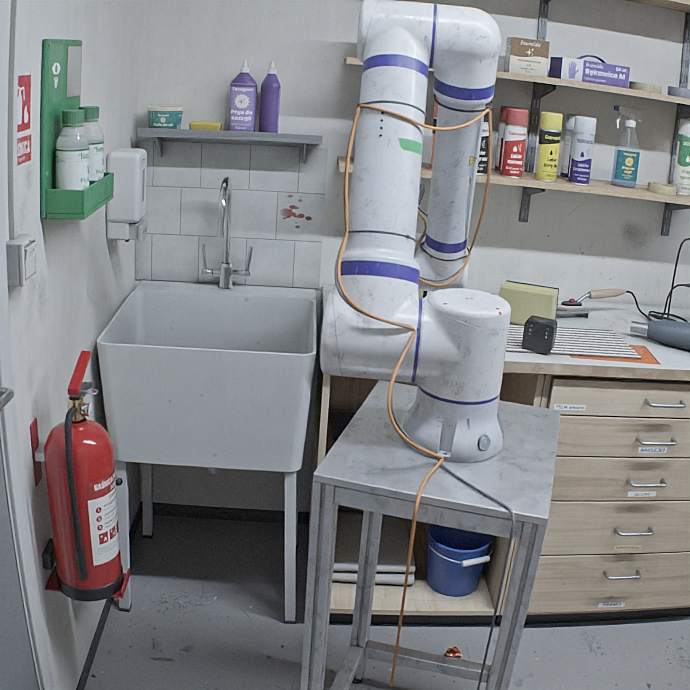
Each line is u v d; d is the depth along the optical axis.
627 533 2.193
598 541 2.239
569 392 2.082
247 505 2.853
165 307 2.480
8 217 1.383
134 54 2.277
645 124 2.445
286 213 2.514
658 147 2.470
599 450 2.141
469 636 2.325
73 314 1.871
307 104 2.413
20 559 1.499
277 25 2.332
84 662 2.011
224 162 2.458
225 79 2.381
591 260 2.590
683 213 2.542
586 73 2.208
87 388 1.628
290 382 2.057
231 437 2.115
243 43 2.347
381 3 1.534
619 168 2.351
